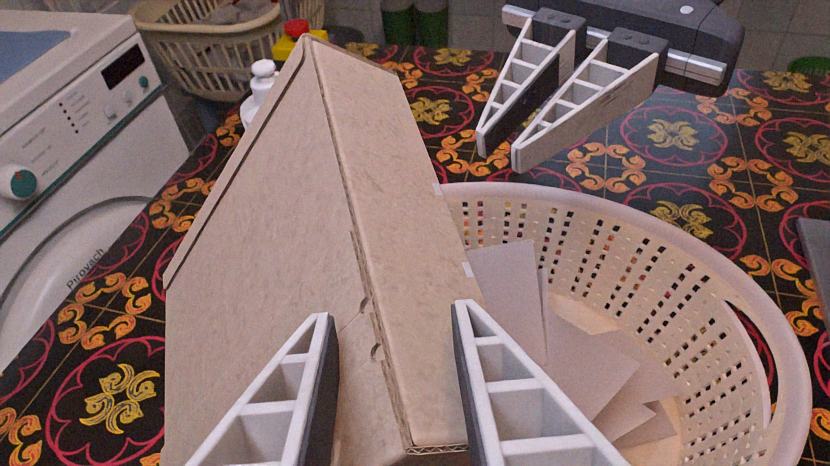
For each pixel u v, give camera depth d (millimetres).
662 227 446
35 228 687
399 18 1818
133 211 807
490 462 84
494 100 261
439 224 170
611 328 505
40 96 662
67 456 459
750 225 589
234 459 99
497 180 672
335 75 191
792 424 326
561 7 293
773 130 703
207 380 207
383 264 142
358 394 125
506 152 710
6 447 469
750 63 1775
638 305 483
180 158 938
